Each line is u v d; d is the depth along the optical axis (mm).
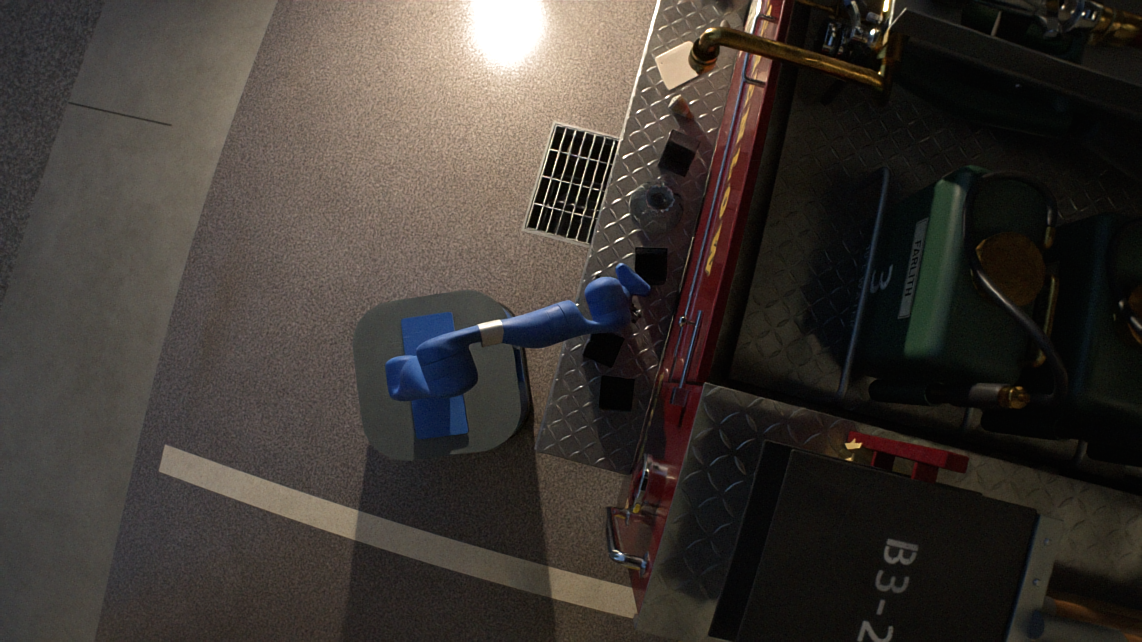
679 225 1576
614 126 2127
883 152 1256
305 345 2095
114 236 2134
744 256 1307
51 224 2142
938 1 707
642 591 934
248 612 2038
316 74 2159
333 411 2079
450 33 2160
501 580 2035
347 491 2061
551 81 2141
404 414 1777
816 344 1233
